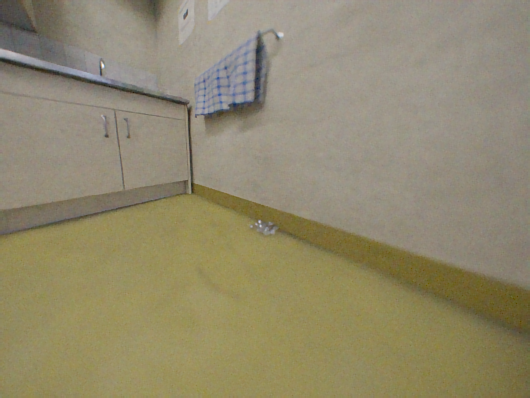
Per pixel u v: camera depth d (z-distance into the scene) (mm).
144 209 803
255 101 596
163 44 1227
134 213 752
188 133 1080
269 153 595
